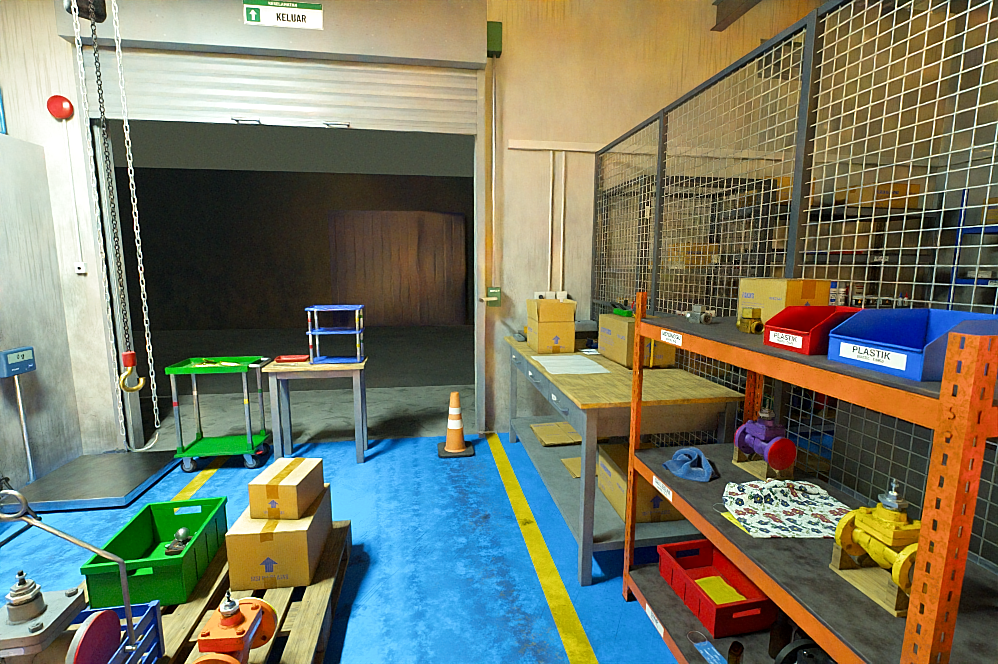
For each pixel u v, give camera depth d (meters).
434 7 3.162
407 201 10.308
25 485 2.899
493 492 2.864
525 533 2.425
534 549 2.288
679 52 3.662
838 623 0.958
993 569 1.183
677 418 2.032
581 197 3.706
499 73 3.477
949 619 0.753
